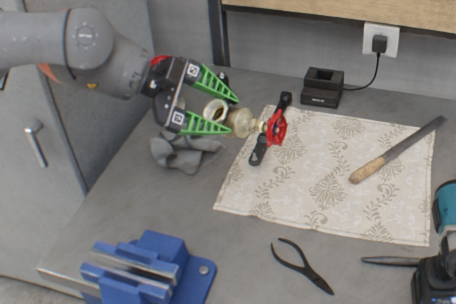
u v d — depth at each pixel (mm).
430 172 1093
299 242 903
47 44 606
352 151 1124
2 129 959
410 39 1412
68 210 1103
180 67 750
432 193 1042
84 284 745
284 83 1314
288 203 978
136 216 892
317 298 807
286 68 1518
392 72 1482
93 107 1054
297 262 865
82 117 1011
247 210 949
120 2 1104
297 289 817
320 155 1103
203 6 1423
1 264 1383
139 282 645
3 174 1065
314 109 1236
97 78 698
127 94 746
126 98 763
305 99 1235
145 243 762
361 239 925
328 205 984
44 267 753
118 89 728
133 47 743
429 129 1200
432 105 1297
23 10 768
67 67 633
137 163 1010
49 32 608
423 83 1491
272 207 964
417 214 989
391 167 1094
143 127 1109
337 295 817
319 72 1280
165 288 648
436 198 696
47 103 884
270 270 842
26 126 938
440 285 745
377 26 1197
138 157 1026
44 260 765
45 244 1242
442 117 1247
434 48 1420
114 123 1160
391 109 1267
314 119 1203
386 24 1205
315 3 1181
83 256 790
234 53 1508
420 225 966
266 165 1058
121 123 1196
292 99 1261
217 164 1043
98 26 663
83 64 647
